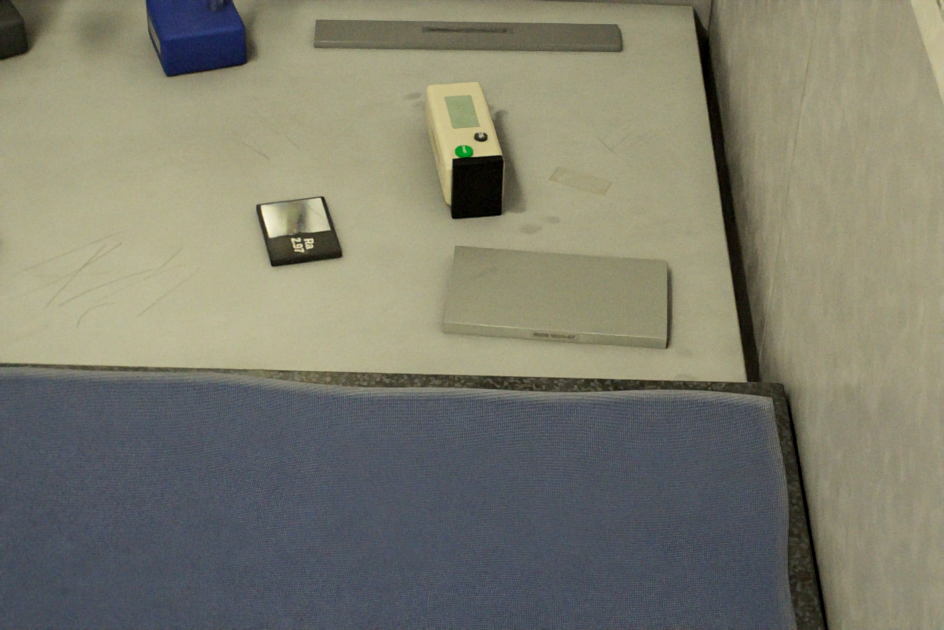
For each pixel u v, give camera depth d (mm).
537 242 1634
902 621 1056
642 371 1513
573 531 1306
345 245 1618
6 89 1773
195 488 1320
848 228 1235
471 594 1258
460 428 1378
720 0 1893
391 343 1524
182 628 1222
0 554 1264
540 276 1581
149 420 1369
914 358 1046
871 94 1176
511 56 1859
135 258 1591
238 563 1269
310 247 1601
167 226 1626
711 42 1954
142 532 1286
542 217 1662
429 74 1828
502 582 1267
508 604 1253
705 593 1268
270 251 1594
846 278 1236
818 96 1353
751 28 1681
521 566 1279
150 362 1493
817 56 1361
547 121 1776
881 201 1140
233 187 1674
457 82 1819
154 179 1677
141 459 1339
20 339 1506
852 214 1223
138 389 1394
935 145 1013
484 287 1566
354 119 1763
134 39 1850
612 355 1526
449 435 1372
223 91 1788
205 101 1774
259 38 1862
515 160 1726
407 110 1779
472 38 1866
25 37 1810
